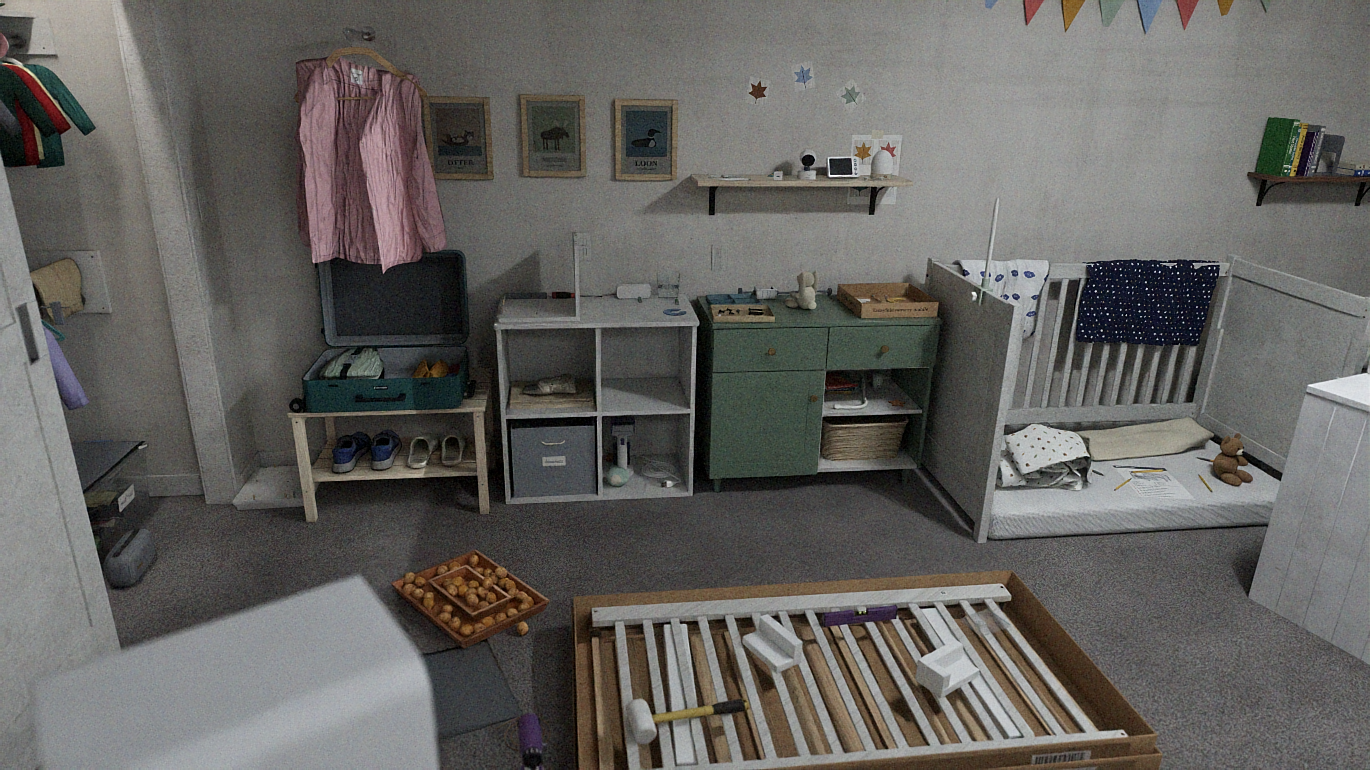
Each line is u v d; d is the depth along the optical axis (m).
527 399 3.494
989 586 2.870
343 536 3.274
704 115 3.499
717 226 3.661
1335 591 2.753
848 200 3.693
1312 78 3.772
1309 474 2.778
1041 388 4.126
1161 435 3.800
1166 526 3.408
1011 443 3.452
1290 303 3.560
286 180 3.382
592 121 3.452
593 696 2.471
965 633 2.776
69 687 0.960
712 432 3.502
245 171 3.352
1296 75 3.759
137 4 2.857
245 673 0.987
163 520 3.358
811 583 2.804
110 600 2.870
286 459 3.756
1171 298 3.857
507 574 2.989
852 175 3.545
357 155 3.117
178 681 0.973
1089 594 3.014
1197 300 3.888
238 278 3.484
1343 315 3.318
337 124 3.099
